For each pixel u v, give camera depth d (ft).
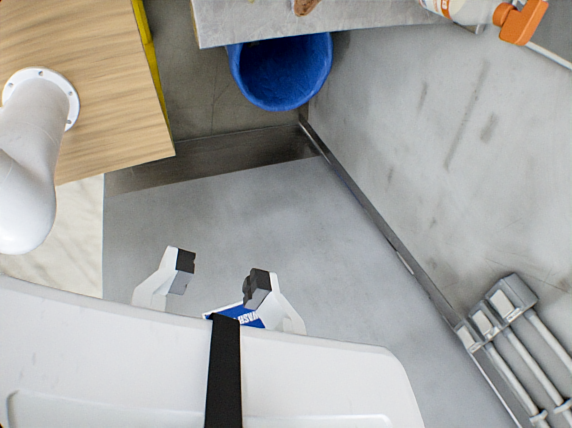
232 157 4.793
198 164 4.611
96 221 5.412
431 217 3.011
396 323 3.140
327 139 4.759
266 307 0.570
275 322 0.557
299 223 3.973
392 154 3.322
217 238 3.700
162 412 0.303
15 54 1.364
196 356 0.366
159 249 3.521
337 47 3.728
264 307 0.574
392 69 2.923
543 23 1.503
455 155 2.508
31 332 0.282
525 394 2.309
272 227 3.889
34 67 1.440
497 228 2.303
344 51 3.610
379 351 0.547
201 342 0.384
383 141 3.409
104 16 1.449
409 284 3.476
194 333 0.388
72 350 0.294
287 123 5.612
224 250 3.589
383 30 2.863
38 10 1.285
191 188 4.253
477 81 2.102
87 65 1.572
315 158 4.960
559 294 1.920
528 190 1.972
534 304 2.132
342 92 3.937
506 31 1.391
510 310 2.109
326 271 3.506
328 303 3.236
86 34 1.468
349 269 3.550
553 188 1.799
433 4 1.675
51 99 1.427
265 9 1.566
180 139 5.006
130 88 1.757
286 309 0.545
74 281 6.170
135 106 1.842
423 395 2.666
